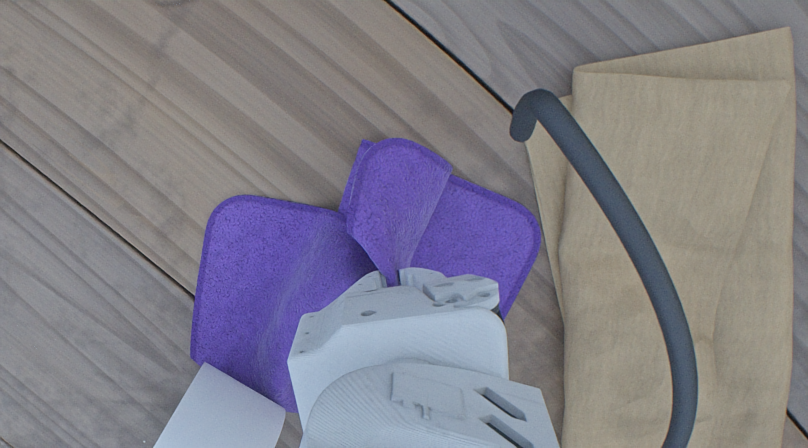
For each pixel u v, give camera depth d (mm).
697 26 223
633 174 236
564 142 83
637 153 231
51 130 328
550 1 237
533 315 299
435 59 262
